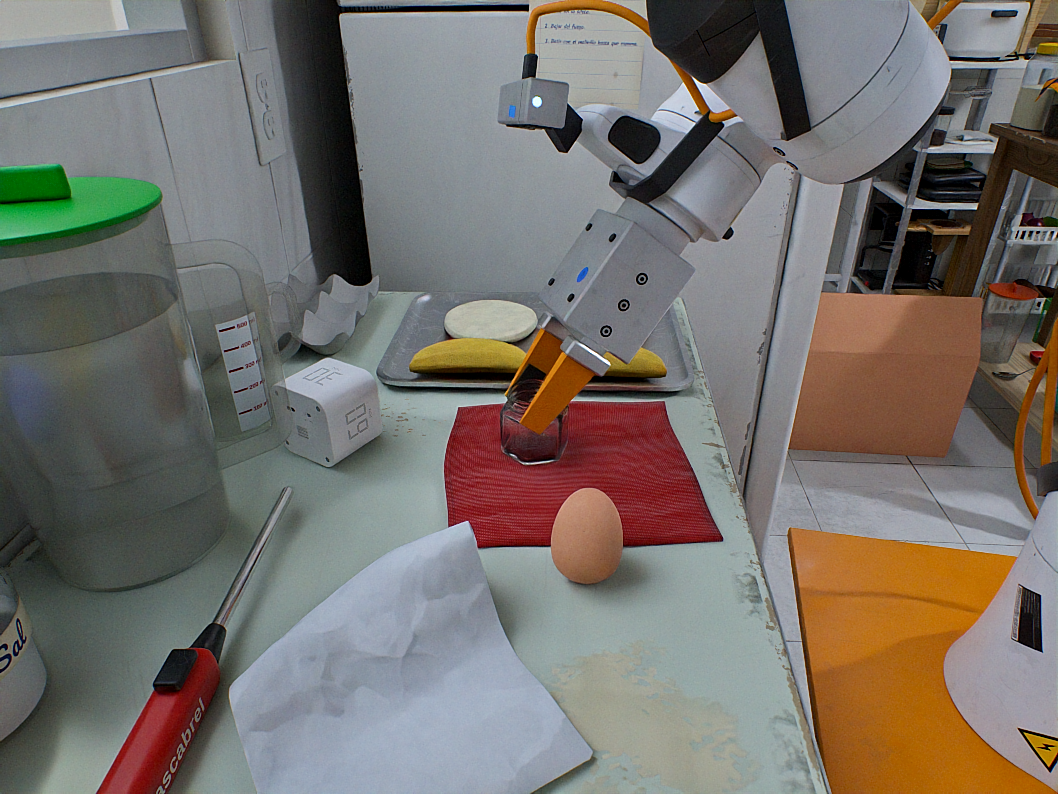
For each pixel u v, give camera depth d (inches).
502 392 24.90
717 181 17.90
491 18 31.18
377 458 21.47
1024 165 74.72
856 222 35.92
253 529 18.69
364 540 18.27
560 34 31.27
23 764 13.05
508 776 12.35
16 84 19.23
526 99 16.22
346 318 30.00
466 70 32.32
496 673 14.60
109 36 23.10
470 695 14.08
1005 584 19.59
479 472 20.59
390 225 36.27
